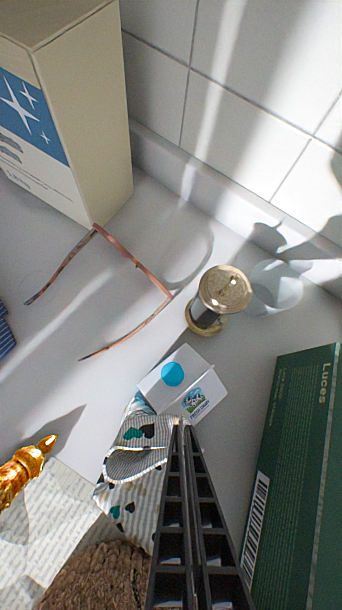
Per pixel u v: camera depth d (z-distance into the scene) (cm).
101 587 19.3
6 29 16.5
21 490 25.6
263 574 20.8
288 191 30.1
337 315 34.9
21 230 35.2
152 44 26.7
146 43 27.0
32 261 33.8
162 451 16.4
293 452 22.5
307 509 18.7
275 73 22.2
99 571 21.4
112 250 35.3
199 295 25.2
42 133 23.0
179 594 9.4
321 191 27.7
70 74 19.3
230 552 9.7
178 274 34.9
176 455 13.9
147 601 8.2
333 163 24.9
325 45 19.1
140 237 36.4
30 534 24.5
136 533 23.4
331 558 16.8
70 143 23.0
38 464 26.1
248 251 37.1
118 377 29.9
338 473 18.5
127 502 24.8
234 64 23.6
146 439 16.5
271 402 29.4
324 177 26.4
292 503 20.4
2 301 31.8
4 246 34.2
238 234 37.9
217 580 9.1
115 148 28.9
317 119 23.0
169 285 34.3
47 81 18.1
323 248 31.0
